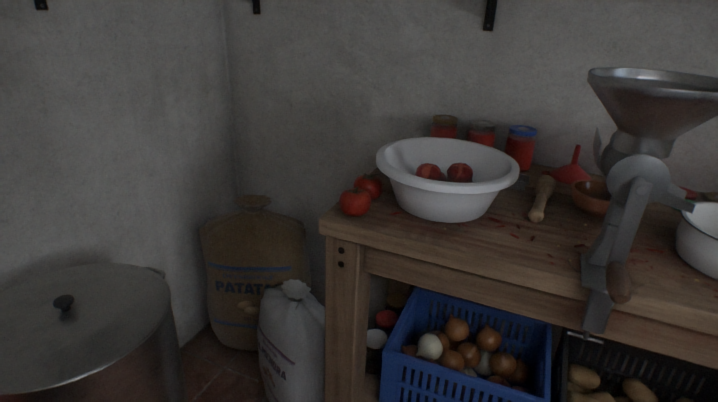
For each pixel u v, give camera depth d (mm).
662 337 753
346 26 1318
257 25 1431
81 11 1039
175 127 1381
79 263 1169
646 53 1055
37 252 1060
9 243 997
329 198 1585
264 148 1614
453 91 1268
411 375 1198
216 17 1446
